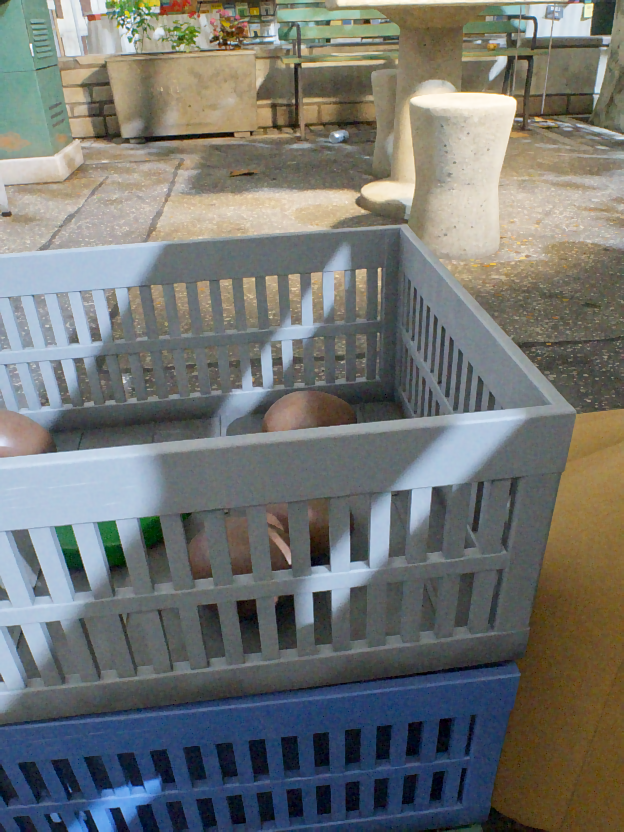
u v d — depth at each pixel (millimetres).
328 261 539
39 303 1806
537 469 298
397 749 395
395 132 2438
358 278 1882
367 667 356
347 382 601
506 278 1845
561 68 4444
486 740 398
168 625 397
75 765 372
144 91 3923
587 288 1764
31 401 571
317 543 406
